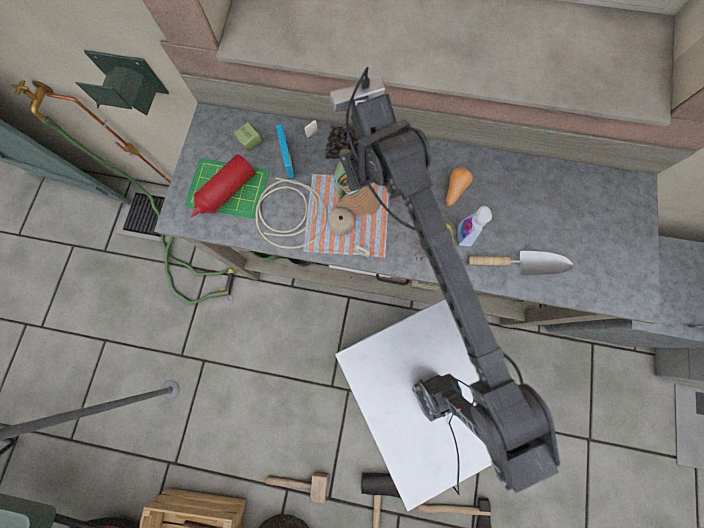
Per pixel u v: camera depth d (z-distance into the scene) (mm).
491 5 882
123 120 1366
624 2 854
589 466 1619
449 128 1005
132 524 1550
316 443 1663
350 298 1830
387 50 868
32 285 1874
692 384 1693
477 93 839
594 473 1610
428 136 1061
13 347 1798
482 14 878
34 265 1900
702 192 1106
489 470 1621
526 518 1572
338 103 537
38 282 1877
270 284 1850
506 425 412
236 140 1085
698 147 904
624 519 1564
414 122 1009
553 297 950
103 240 1927
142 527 1419
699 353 1506
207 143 1084
